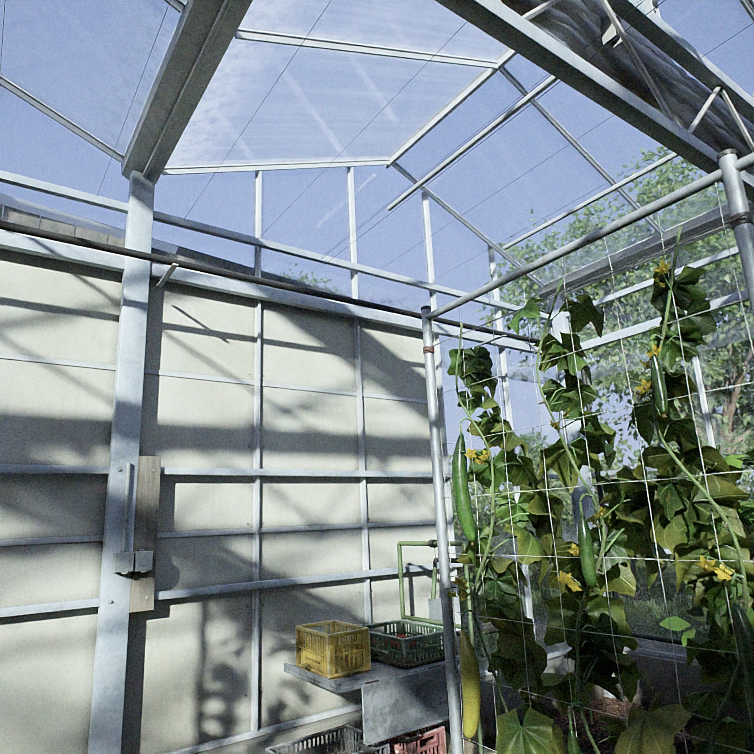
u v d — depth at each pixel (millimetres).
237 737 2496
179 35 2058
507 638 1692
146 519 2425
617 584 1478
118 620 2277
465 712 1524
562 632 1495
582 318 1550
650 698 3587
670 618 2293
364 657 2305
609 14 1666
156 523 2444
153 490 2468
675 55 1924
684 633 2233
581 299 1502
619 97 1518
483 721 3206
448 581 1750
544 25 1763
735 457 2417
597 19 1778
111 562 2310
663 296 1339
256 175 3271
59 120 2660
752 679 991
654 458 1356
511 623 1671
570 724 1285
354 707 2841
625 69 1932
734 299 3432
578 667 1343
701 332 1294
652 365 1213
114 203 2688
